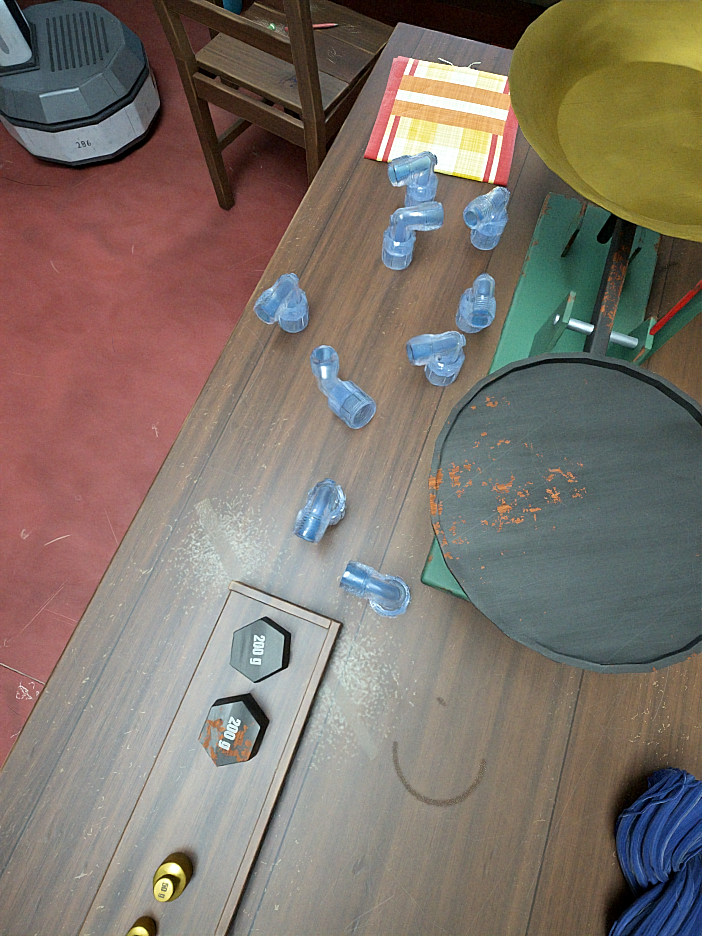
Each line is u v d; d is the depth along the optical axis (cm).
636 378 28.9
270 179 169.6
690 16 37.2
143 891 30.9
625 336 35.1
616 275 36.2
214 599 37.8
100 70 150.8
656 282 47.3
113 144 163.9
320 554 38.9
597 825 33.1
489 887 32.0
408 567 38.6
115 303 153.2
